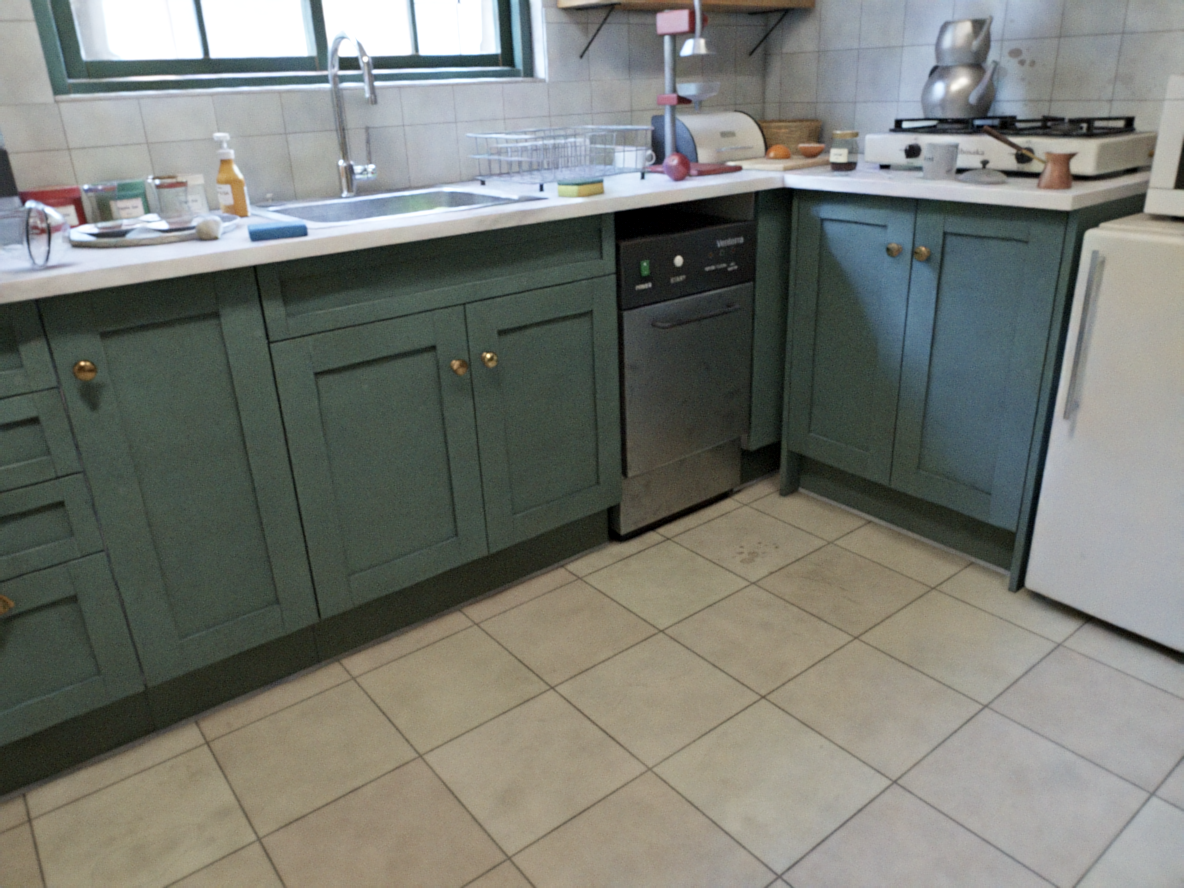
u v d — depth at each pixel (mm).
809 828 1406
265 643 1758
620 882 1324
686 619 1971
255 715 1716
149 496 1482
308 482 1650
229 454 1548
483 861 1370
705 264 2141
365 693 1768
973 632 1882
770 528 2354
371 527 1772
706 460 2395
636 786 1506
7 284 1231
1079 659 1780
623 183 2114
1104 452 1738
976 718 1630
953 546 2190
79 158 1754
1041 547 1900
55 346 1325
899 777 1501
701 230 2103
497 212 1702
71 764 1579
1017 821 1401
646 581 2128
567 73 2411
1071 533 1837
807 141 2641
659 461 2234
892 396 2140
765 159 2416
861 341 2179
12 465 1334
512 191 2042
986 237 1853
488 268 1775
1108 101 2097
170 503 1507
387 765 1576
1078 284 1694
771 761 1549
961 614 1946
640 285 2027
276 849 1406
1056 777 1485
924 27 2409
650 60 2574
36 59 1664
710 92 2181
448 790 1514
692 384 2232
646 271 2018
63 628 1452
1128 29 2022
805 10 2693
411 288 1681
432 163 2236
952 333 1976
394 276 1652
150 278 1346
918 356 2052
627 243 1970
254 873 1363
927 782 1487
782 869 1335
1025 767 1509
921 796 1459
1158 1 1960
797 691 1724
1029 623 1904
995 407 1940
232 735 1664
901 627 1910
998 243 1836
